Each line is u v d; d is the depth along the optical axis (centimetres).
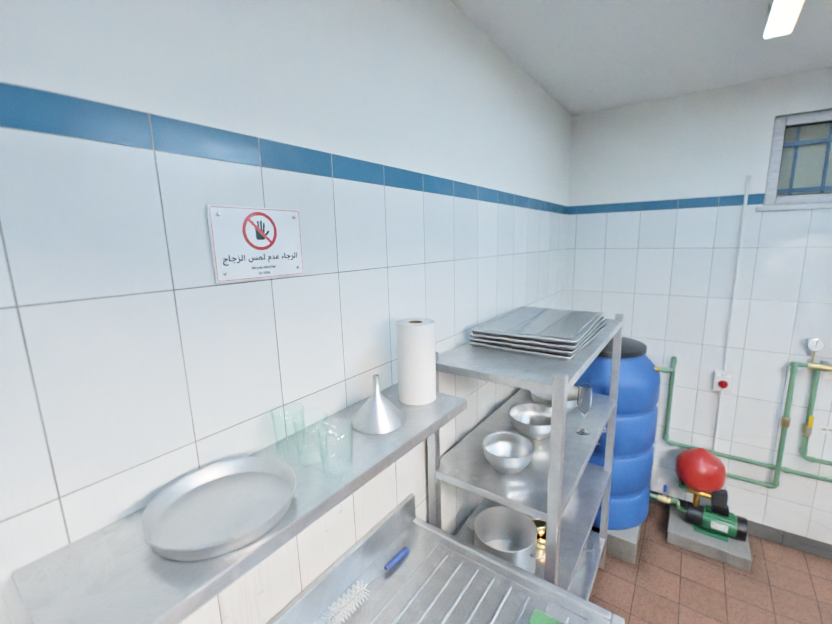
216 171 73.4
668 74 196.5
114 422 63.5
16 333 53.3
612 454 205.5
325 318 98.9
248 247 79.4
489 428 172.1
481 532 157.5
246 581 86.5
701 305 236.4
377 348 116.7
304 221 91.0
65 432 58.5
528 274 217.7
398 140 116.1
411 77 118.5
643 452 223.4
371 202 109.0
